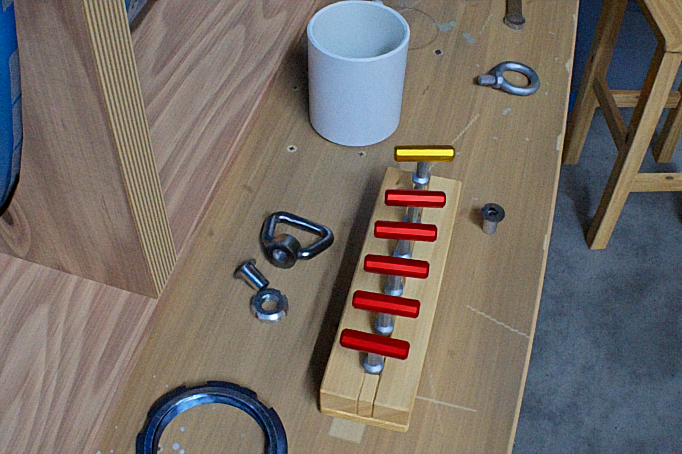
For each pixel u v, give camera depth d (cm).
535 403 148.2
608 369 152.8
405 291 55.5
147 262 53.2
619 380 151.3
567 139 181.9
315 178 66.5
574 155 184.0
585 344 156.4
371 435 52.6
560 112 72.4
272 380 54.9
